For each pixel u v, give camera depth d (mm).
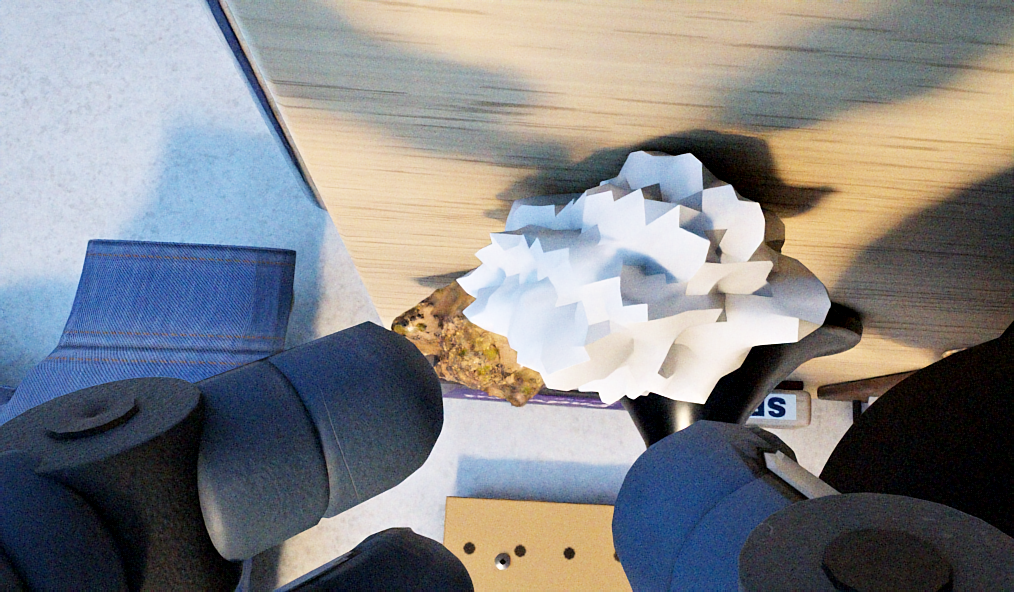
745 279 123
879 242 169
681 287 120
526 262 133
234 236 486
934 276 193
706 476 70
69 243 479
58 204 483
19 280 473
